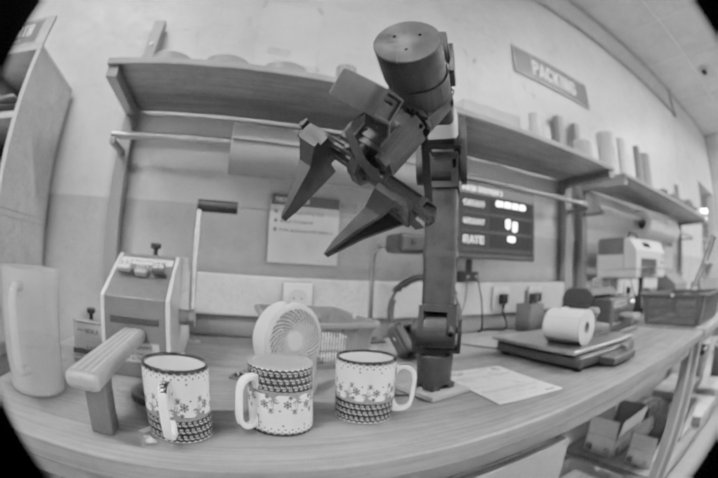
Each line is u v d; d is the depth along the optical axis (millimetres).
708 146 3083
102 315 472
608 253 1449
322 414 473
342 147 356
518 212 1153
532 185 1467
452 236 579
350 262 1142
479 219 1087
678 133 2494
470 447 387
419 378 585
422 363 583
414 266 1224
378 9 1246
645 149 2029
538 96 1545
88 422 285
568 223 1476
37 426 217
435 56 290
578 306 1130
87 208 840
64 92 740
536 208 1467
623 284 1676
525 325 1207
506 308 1296
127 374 480
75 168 824
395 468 349
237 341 900
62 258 796
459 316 794
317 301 1047
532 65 1545
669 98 2511
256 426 390
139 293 513
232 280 960
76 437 241
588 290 1096
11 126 486
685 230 2339
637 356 686
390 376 467
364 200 1172
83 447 230
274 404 387
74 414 288
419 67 293
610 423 1256
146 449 279
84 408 315
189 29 975
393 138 340
